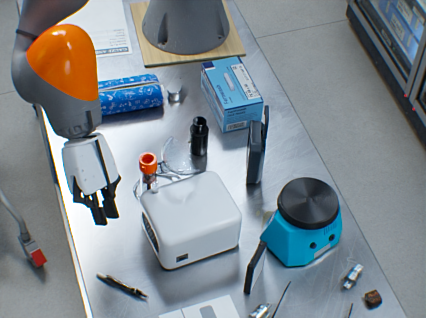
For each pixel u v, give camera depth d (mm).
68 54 1324
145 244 1583
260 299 1503
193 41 1959
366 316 1483
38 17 1399
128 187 1685
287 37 3413
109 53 1986
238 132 1812
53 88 1340
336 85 3209
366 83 3226
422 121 2890
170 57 1971
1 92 3103
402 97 3048
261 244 1472
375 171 2889
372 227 2706
